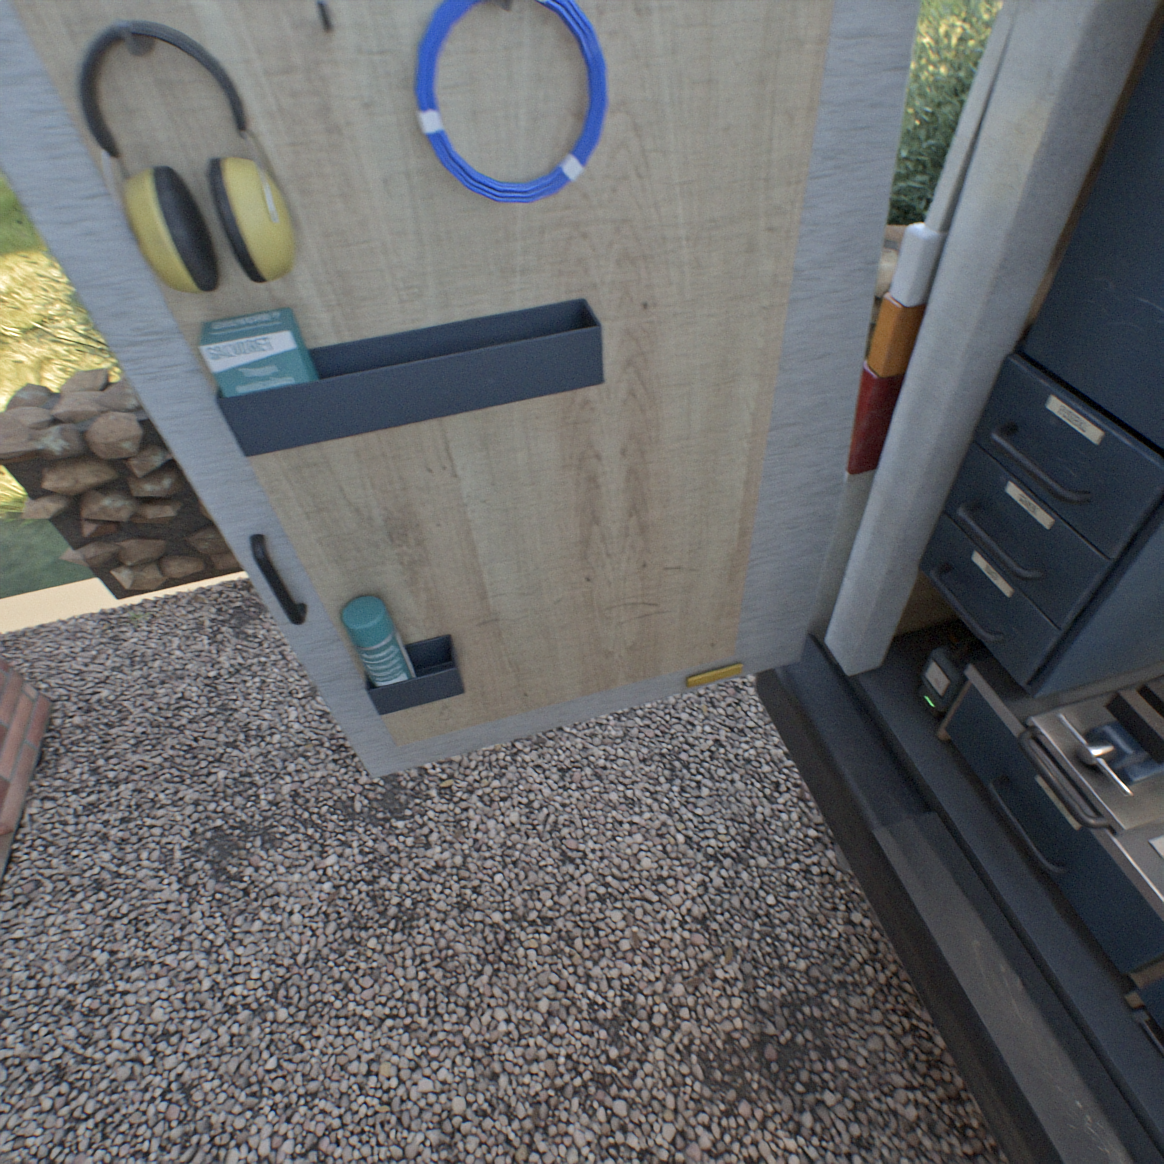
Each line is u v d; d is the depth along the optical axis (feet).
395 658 3.416
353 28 1.888
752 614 4.363
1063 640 3.235
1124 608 3.056
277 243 1.980
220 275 2.219
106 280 2.155
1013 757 3.740
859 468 4.030
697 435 3.212
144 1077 5.062
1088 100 2.385
